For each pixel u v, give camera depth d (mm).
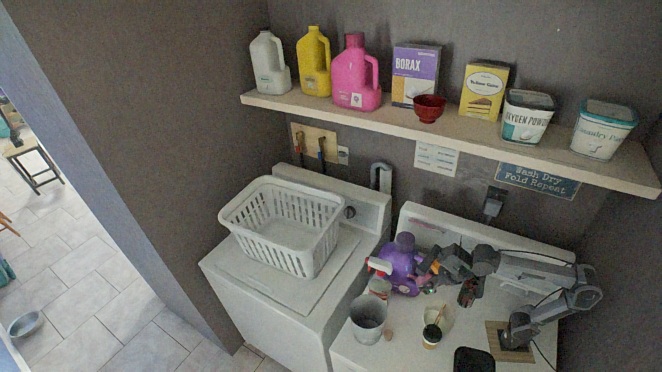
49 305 2182
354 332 1018
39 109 956
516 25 922
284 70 1291
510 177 1223
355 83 1089
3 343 1839
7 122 3028
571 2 816
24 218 3039
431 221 1291
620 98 883
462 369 957
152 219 1144
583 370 838
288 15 1318
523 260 784
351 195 1451
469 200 1408
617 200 980
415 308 1148
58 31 728
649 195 749
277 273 1301
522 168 1174
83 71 806
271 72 1263
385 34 1159
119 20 847
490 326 1059
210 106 1241
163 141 1098
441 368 965
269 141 1644
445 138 979
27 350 1899
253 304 1273
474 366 961
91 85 835
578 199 1135
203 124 1237
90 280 2370
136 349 1913
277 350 1567
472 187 1360
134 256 1593
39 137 1216
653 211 747
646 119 876
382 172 1481
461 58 1070
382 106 1181
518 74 1003
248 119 1458
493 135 975
